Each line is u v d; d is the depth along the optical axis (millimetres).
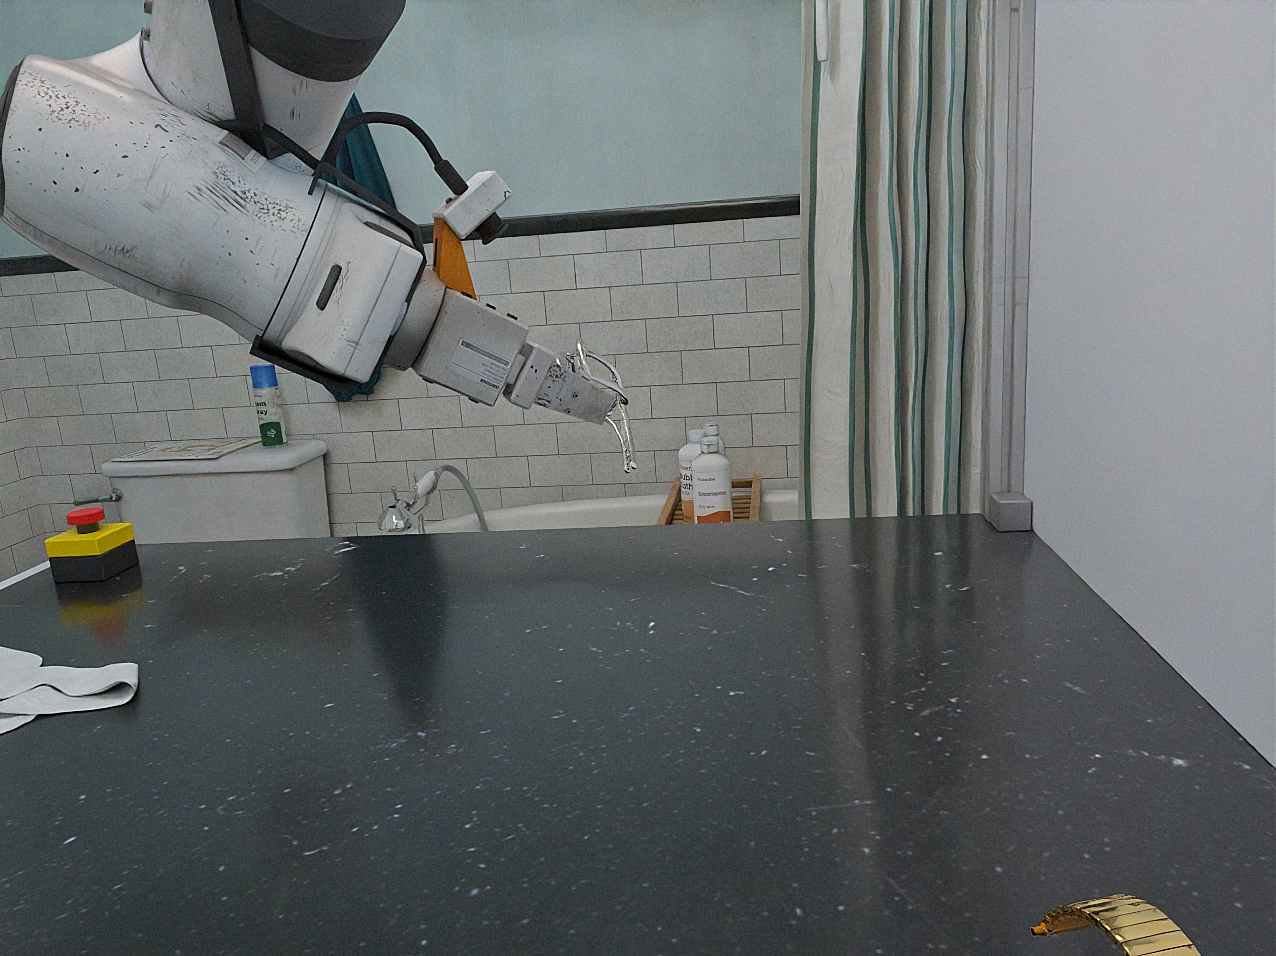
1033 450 1053
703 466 1648
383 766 660
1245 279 591
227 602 1024
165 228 408
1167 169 692
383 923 501
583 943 476
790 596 923
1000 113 1005
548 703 736
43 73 395
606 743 670
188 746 710
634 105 2029
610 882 521
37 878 562
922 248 1322
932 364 1403
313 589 1047
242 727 734
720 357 2120
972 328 1371
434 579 1051
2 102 390
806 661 777
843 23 1245
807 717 685
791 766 623
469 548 1157
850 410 1382
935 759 619
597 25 2000
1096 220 836
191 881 548
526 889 520
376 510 2329
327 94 450
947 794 579
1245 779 572
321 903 521
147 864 567
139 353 2317
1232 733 624
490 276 2149
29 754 715
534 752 664
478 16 2030
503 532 1215
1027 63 991
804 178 1310
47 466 2429
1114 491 821
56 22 2162
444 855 555
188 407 2334
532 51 2031
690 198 2058
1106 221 813
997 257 1040
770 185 2029
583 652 827
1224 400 624
